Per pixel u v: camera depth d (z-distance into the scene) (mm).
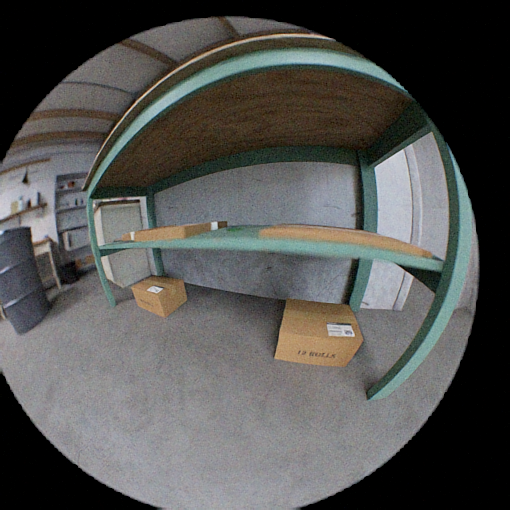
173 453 119
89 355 368
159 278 895
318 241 192
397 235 380
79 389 188
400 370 98
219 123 348
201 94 186
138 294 767
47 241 815
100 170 372
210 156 652
